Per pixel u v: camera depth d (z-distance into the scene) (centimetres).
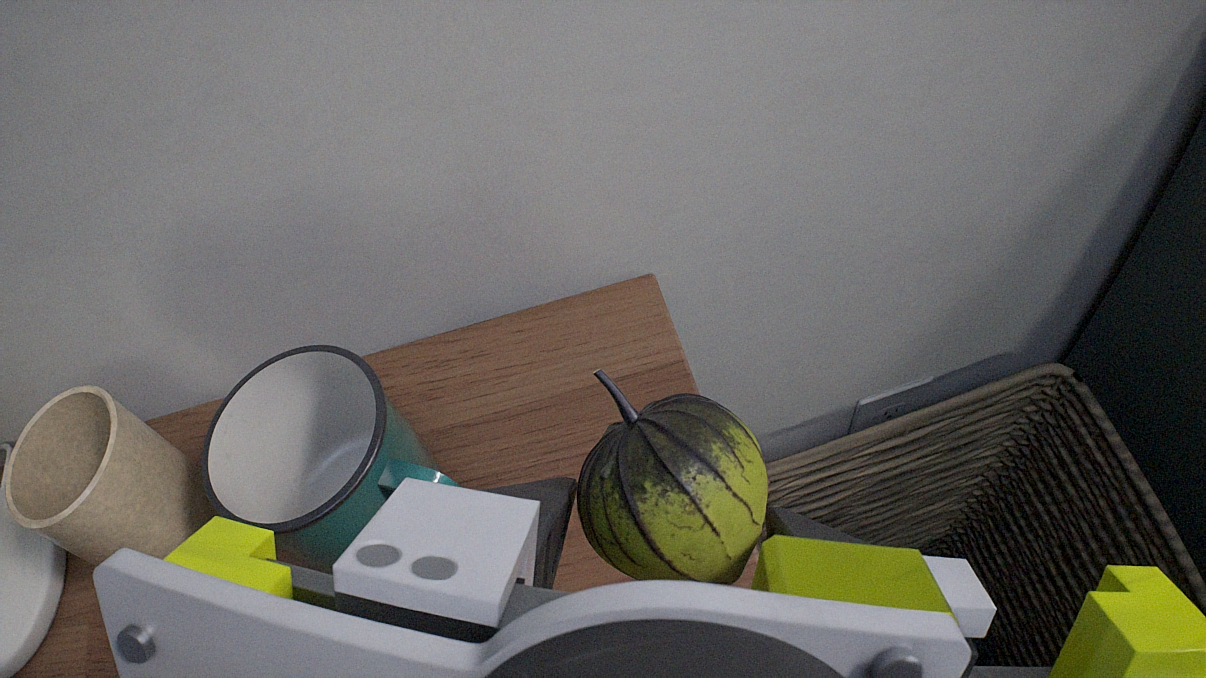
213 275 34.9
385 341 42.4
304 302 38.1
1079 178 45.4
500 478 34.1
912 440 60.1
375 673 7.7
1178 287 47.7
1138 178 47.2
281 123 29.2
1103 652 7.7
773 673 6.3
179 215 31.4
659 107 33.5
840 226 43.7
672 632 6.7
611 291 40.0
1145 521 49.4
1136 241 54.8
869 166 39.9
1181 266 46.8
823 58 33.1
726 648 6.5
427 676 7.6
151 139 27.8
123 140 27.4
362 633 7.8
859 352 57.0
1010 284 54.7
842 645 6.8
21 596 31.5
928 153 40.1
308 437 34.4
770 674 6.3
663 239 41.0
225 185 30.9
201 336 38.1
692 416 14.9
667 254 42.1
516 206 36.5
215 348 39.2
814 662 6.8
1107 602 8.2
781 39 31.8
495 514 10.3
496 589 8.5
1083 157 43.6
